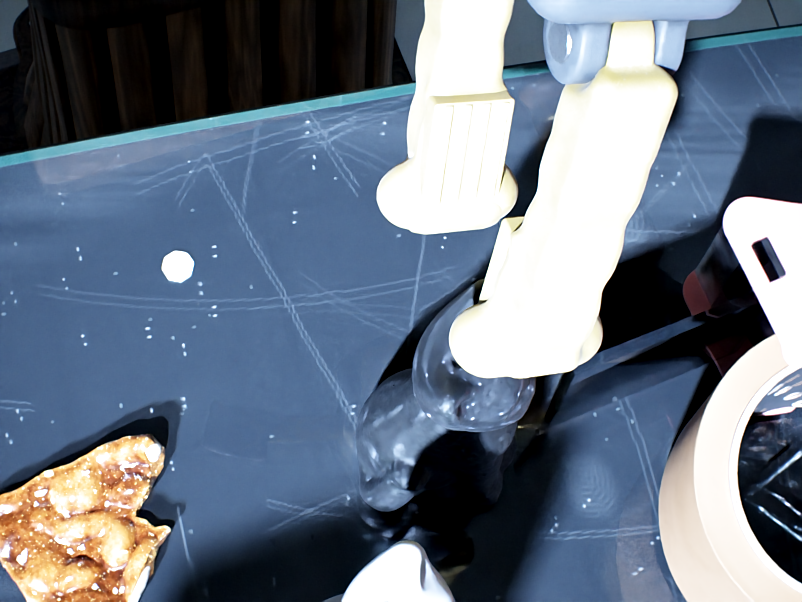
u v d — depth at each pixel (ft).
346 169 1.753
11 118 4.978
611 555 1.610
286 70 3.426
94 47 3.163
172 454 1.620
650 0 0.946
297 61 3.408
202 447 1.625
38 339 1.656
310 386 1.657
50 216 1.709
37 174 1.726
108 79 3.393
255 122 1.767
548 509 1.624
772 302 1.475
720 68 1.836
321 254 1.713
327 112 1.778
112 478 1.559
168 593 1.566
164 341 1.665
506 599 1.586
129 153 1.743
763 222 1.506
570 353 1.170
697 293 1.678
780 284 1.482
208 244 1.709
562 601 1.589
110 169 1.734
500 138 1.276
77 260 1.692
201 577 1.574
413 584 1.196
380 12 3.408
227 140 1.757
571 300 1.120
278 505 1.608
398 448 1.470
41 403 1.630
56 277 1.683
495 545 1.607
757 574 1.396
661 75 0.989
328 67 3.518
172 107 3.536
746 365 1.470
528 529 1.615
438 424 1.410
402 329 1.687
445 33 1.223
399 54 5.153
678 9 0.959
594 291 1.121
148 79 3.270
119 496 1.544
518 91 1.804
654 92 0.983
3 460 1.604
